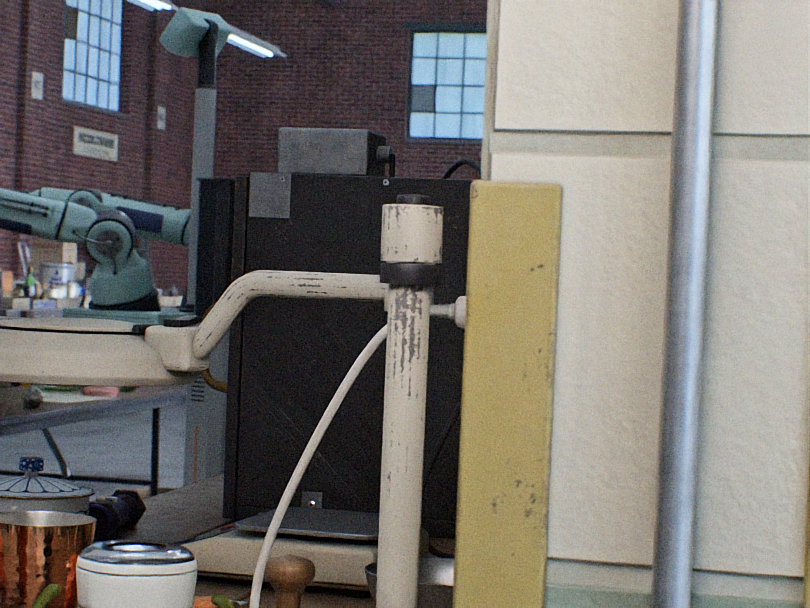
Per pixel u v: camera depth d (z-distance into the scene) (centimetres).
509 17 89.6
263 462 215.3
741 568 87.6
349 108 2784.2
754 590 87.8
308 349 213.9
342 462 213.3
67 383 143.2
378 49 2773.7
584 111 88.9
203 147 466.0
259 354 215.2
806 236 86.8
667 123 88.1
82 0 2402.5
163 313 446.4
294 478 134.1
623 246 88.6
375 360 212.3
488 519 89.7
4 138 2152.5
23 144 2183.0
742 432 87.6
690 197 85.6
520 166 89.5
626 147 88.8
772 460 87.3
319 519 179.5
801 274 86.9
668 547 86.0
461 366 210.2
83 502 179.1
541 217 88.9
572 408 89.2
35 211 448.0
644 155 88.6
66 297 1331.5
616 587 89.1
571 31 89.0
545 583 89.6
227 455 216.4
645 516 88.6
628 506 88.7
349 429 213.1
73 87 2387.6
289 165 218.3
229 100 2823.2
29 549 134.0
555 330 89.1
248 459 215.6
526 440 89.2
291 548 170.8
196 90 466.9
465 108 2763.8
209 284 450.3
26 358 143.1
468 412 89.8
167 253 2718.7
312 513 183.7
